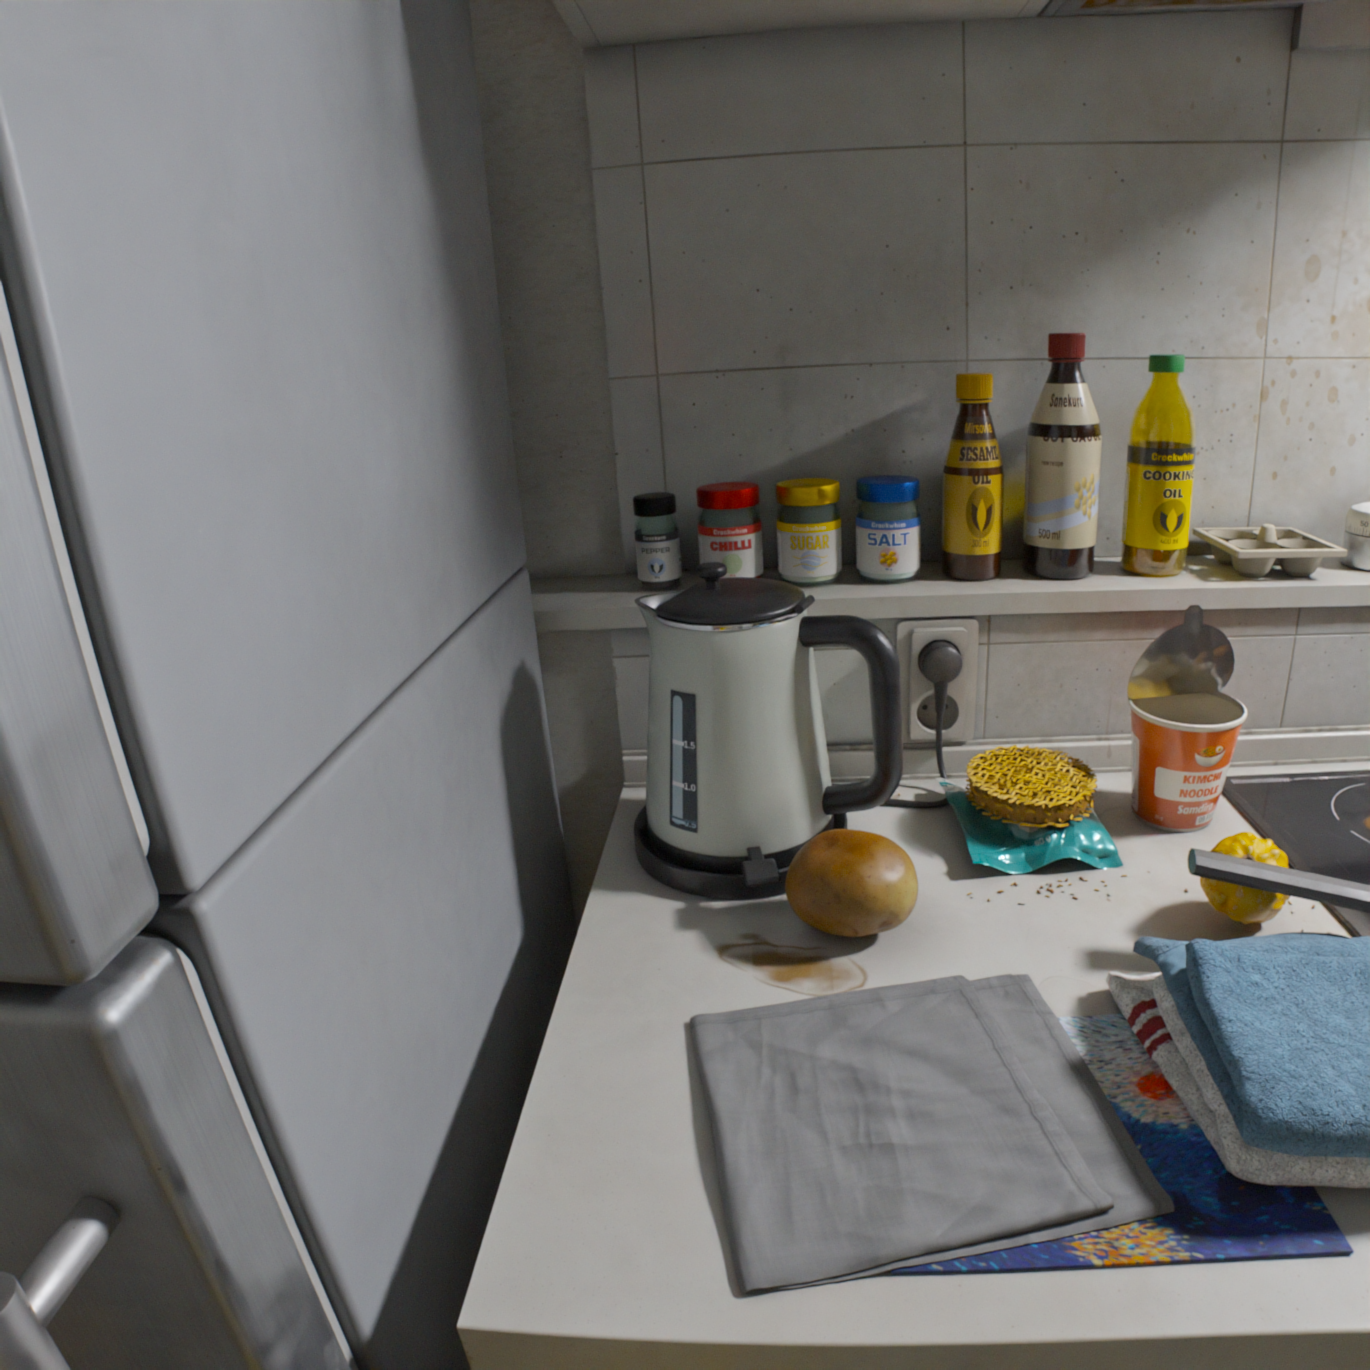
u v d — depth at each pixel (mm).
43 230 250
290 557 407
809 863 646
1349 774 808
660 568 883
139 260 295
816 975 622
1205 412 859
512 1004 720
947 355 863
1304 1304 366
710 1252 425
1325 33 717
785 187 817
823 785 738
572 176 832
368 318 488
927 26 754
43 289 252
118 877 284
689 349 880
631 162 819
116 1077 280
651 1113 515
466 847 633
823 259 839
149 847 319
